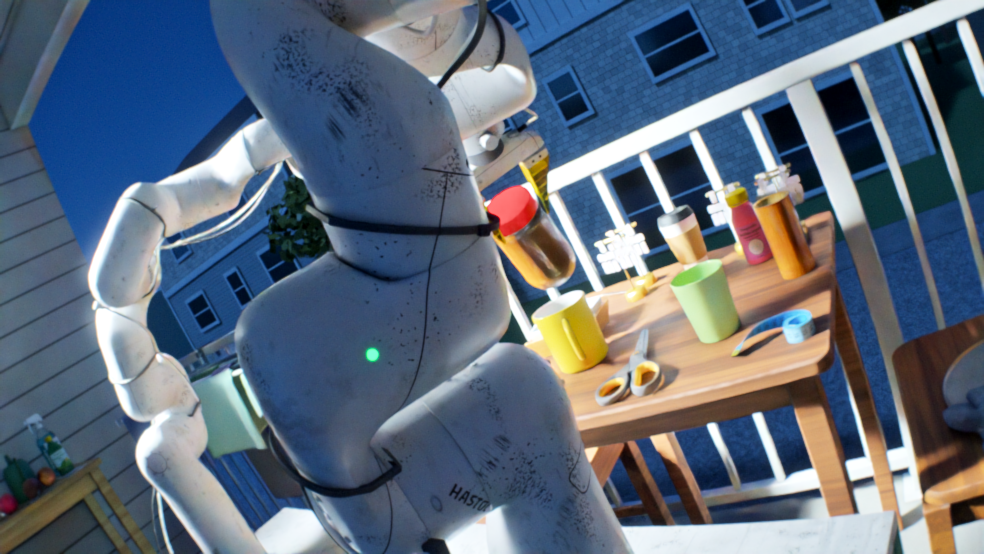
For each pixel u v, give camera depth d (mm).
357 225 297
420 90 293
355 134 279
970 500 612
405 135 286
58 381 2347
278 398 292
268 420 315
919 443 727
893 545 451
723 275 752
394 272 314
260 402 306
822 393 651
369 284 310
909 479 1198
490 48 547
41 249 2433
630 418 730
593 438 817
